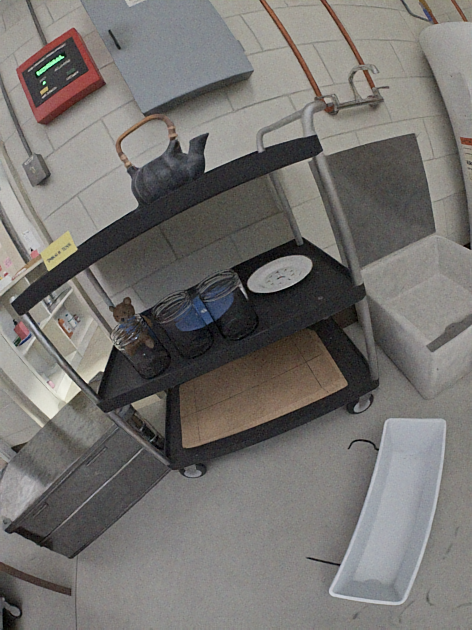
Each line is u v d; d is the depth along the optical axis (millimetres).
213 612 460
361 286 597
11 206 2317
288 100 759
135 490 905
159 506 867
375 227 1037
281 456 881
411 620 240
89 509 775
